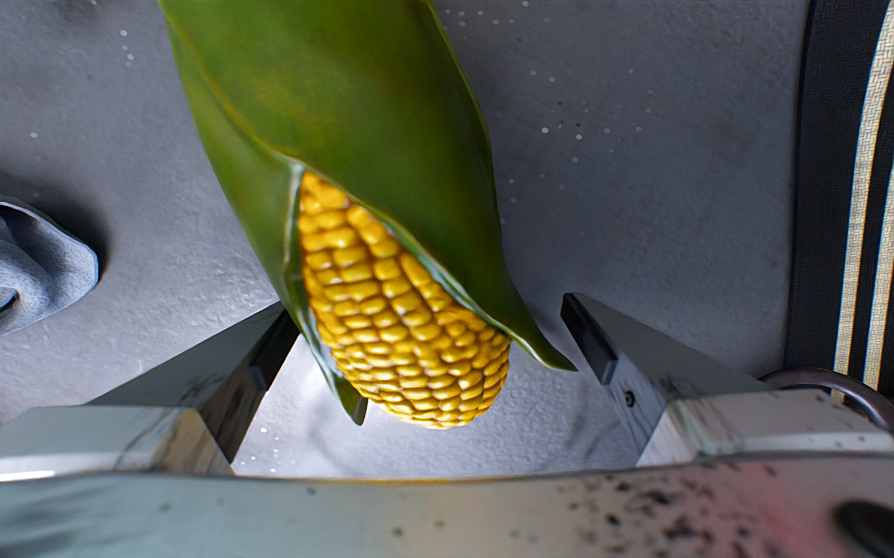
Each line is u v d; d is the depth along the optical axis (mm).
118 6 105
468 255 69
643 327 81
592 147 118
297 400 129
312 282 68
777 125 119
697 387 60
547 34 111
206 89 61
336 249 64
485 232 72
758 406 51
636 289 127
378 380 77
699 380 61
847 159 119
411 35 65
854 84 115
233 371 66
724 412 51
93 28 106
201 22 56
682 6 111
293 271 67
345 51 56
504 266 78
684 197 122
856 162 120
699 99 116
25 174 112
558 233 122
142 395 57
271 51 54
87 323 121
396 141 61
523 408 132
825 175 120
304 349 126
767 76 116
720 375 63
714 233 124
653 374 64
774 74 116
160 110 111
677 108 117
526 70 113
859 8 111
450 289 70
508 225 121
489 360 80
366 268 65
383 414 131
